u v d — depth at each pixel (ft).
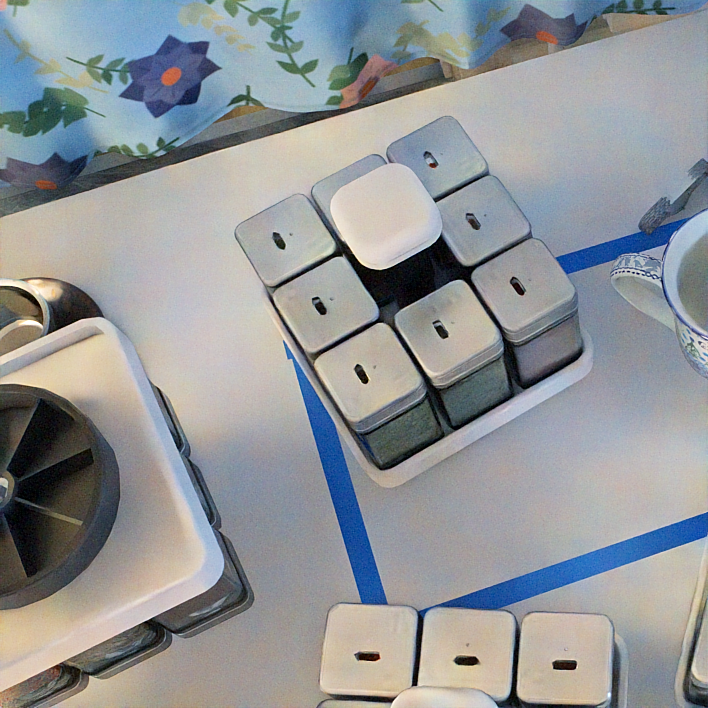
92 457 2.213
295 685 2.688
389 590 2.767
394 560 2.791
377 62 3.178
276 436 2.887
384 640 2.278
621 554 2.807
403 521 2.823
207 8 2.822
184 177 3.123
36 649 2.115
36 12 2.619
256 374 2.940
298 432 2.892
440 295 2.525
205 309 2.996
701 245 2.698
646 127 3.204
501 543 2.810
